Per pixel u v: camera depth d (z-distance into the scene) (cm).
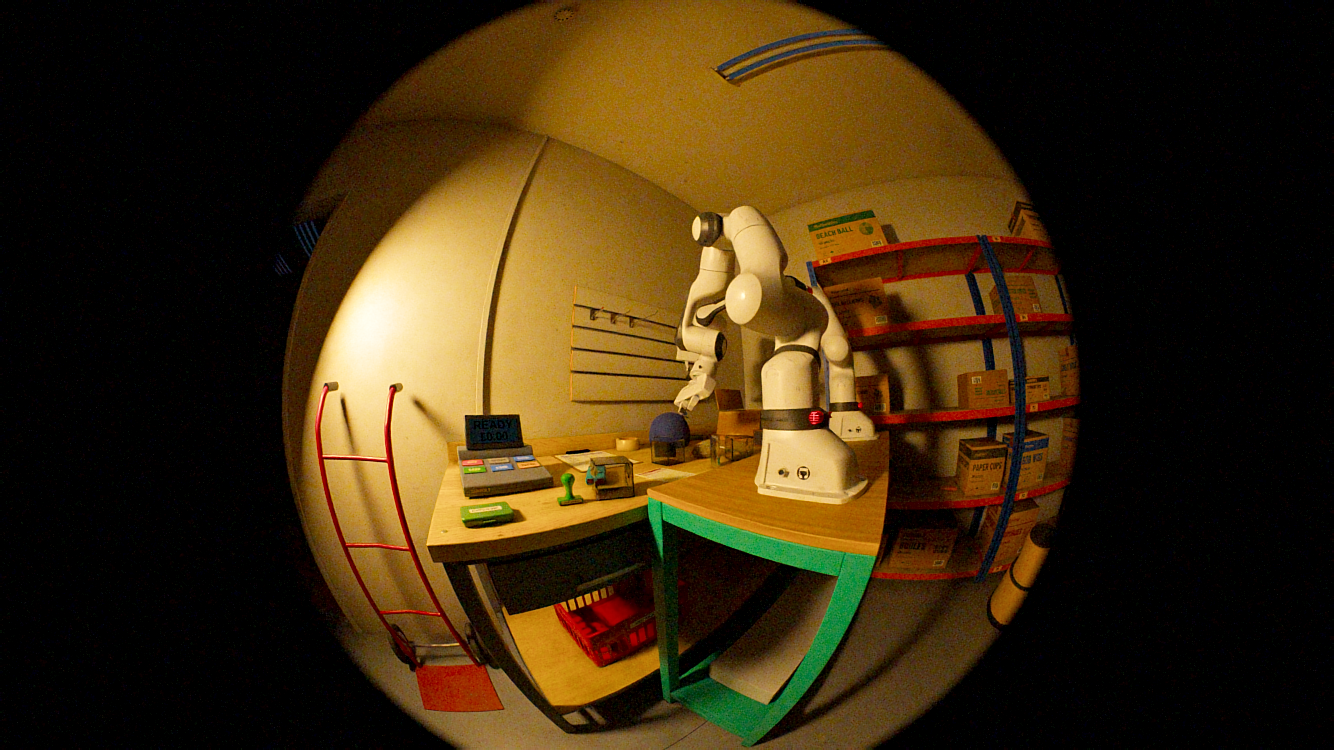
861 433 73.8
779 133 86.5
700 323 112.3
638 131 95.1
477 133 55.5
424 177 45.1
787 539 24.8
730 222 50.0
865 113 42.2
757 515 30.4
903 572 67.5
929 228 78.0
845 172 101.9
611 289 119.9
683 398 88.9
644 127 92.1
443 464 64.8
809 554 22.4
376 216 33.3
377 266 41.6
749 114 76.3
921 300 96.9
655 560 43.5
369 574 26.4
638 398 125.8
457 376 71.3
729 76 47.3
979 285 57.0
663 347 139.4
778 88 50.7
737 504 35.2
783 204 158.0
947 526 57.9
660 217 147.4
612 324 117.5
